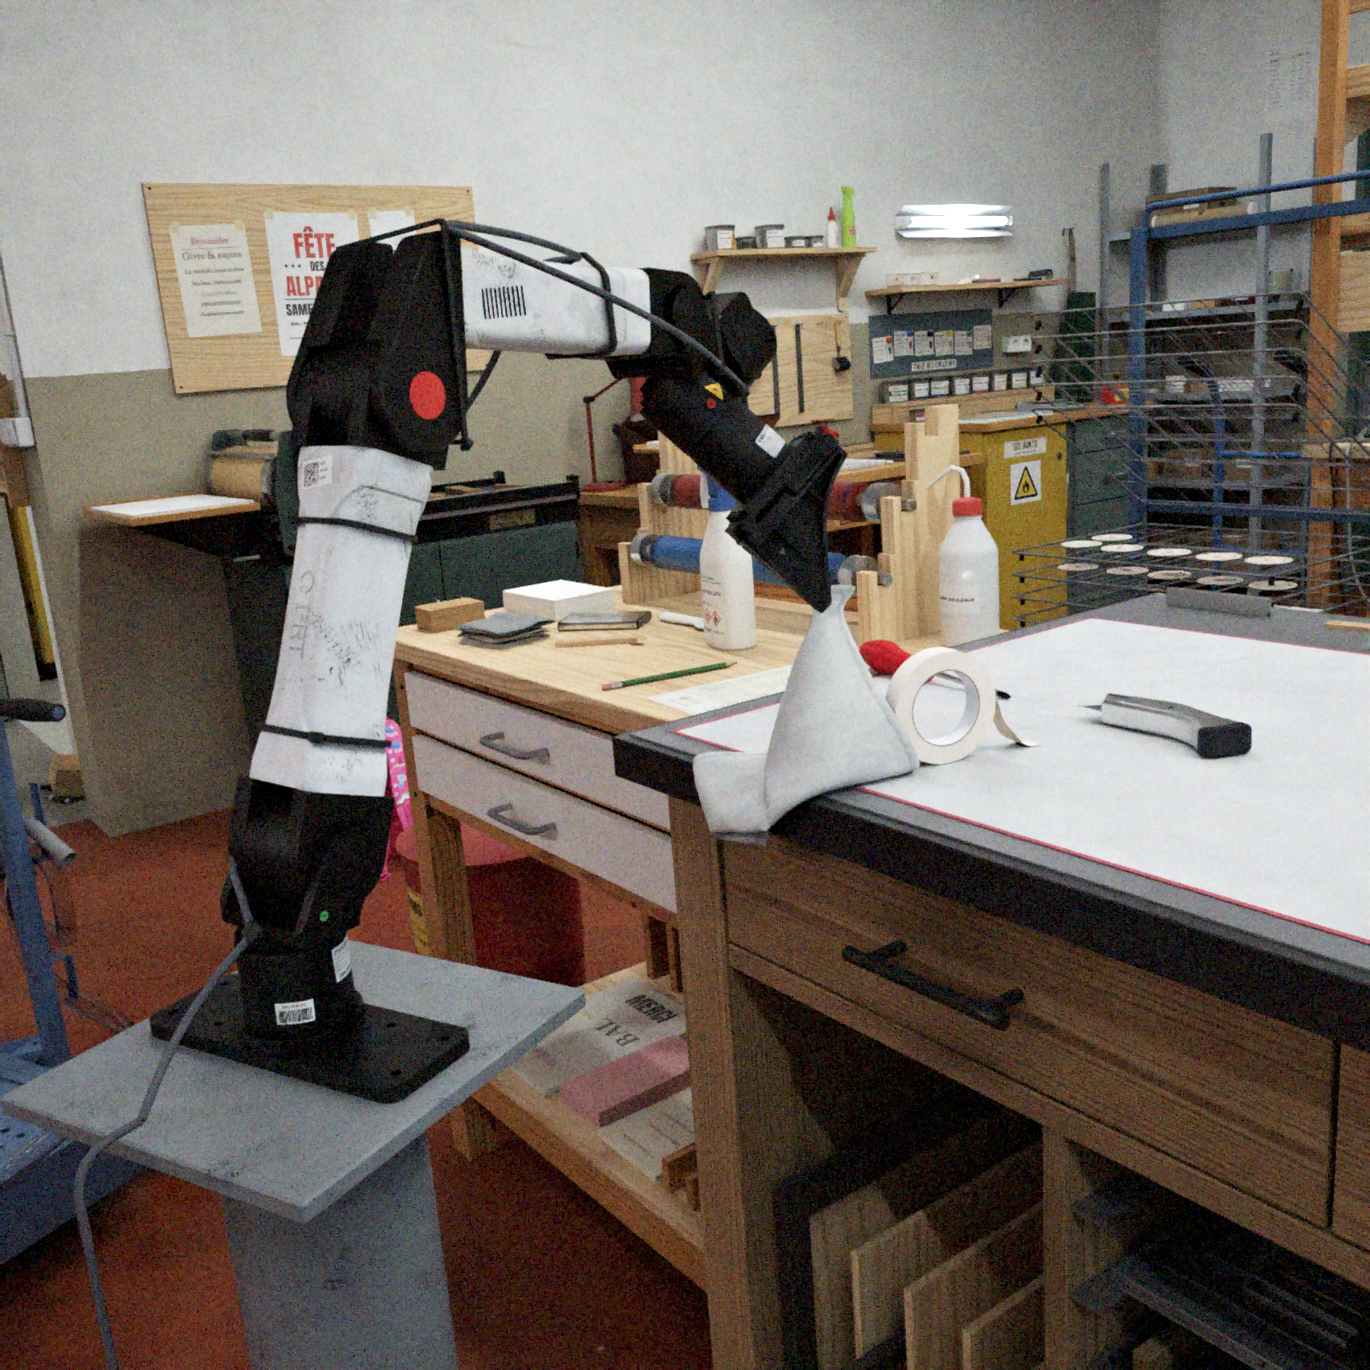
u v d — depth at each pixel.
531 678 1.624
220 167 3.769
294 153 3.883
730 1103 1.239
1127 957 0.788
